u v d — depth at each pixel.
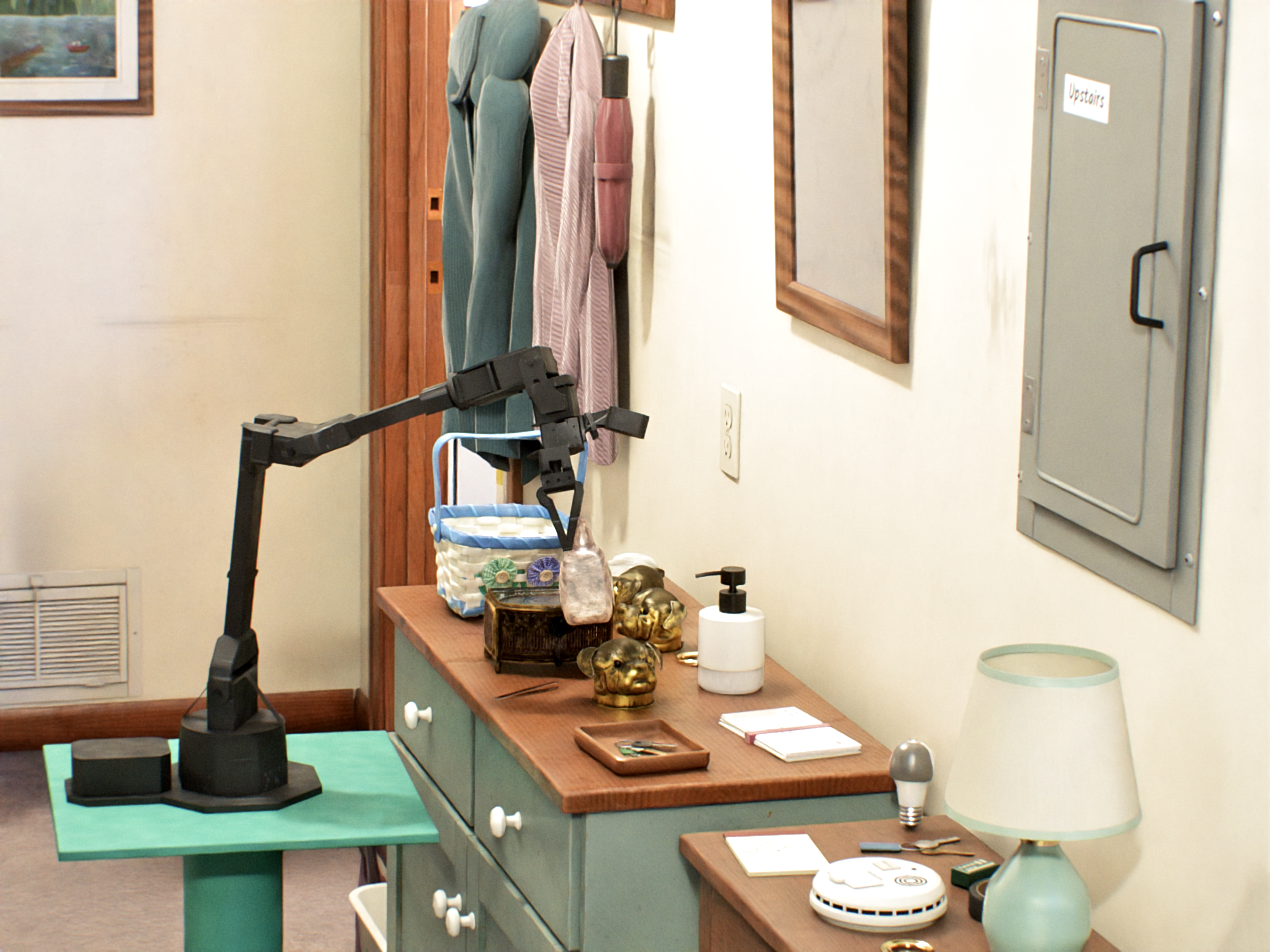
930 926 3.110
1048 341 3.186
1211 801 2.920
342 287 6.457
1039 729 2.849
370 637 6.418
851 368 3.773
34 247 6.275
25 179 6.245
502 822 3.674
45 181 6.256
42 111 6.214
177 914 5.516
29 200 6.255
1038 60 3.179
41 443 6.353
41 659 6.431
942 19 3.462
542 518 4.280
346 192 6.422
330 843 3.725
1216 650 2.898
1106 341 3.056
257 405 6.456
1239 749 2.863
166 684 6.516
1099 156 3.055
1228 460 2.861
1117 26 3.001
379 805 3.848
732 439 4.193
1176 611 2.960
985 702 2.881
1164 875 3.019
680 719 3.722
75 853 3.665
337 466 6.525
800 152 3.861
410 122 6.171
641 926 3.507
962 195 3.427
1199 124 2.877
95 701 6.482
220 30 6.292
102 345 6.348
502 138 4.888
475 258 4.983
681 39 4.355
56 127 6.242
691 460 4.386
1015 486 3.321
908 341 3.590
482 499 7.395
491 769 3.816
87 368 6.349
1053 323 3.173
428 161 6.207
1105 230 3.049
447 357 5.174
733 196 4.167
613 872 3.486
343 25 6.356
